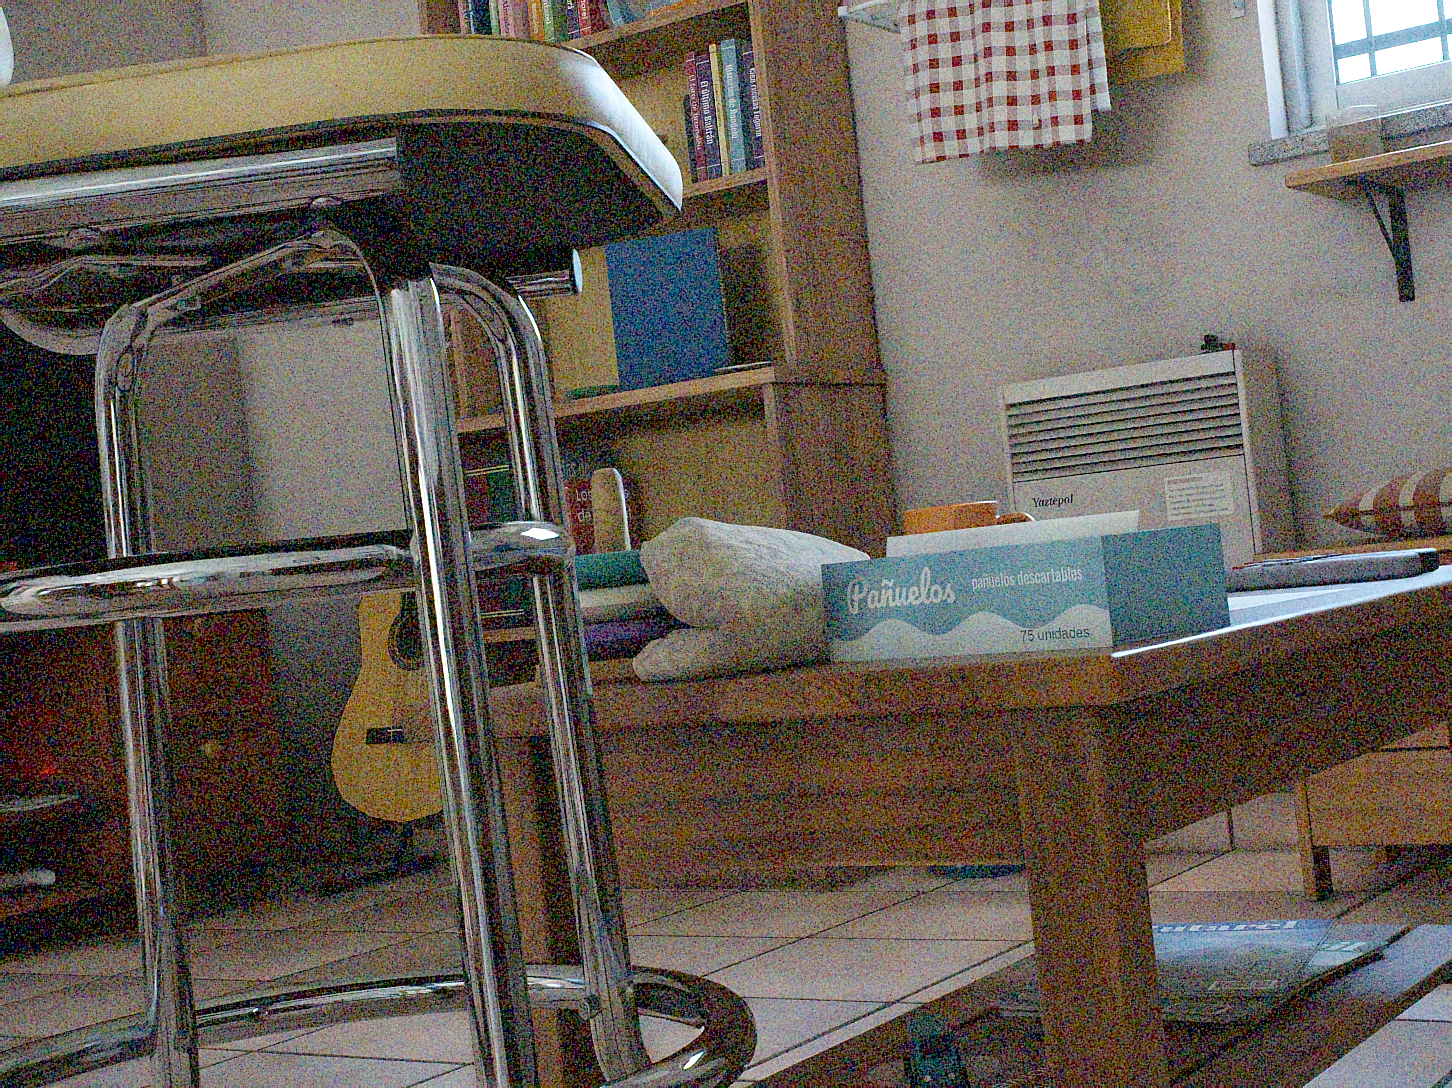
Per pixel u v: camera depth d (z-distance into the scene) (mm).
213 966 3156
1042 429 3209
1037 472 3227
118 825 3557
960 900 3036
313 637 4320
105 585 864
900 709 1162
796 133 3383
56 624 884
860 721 1229
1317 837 2728
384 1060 2381
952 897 3069
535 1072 866
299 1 4255
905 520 1796
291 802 4379
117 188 820
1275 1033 1519
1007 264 3397
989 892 3078
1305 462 3138
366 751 3842
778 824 1265
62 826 3639
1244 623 1249
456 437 881
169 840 1119
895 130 3500
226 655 3758
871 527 3457
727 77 3445
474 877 861
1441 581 1560
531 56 832
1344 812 2706
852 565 1285
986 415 3431
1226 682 1323
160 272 1031
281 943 3308
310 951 3200
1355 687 1514
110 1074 2464
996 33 3077
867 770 1228
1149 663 1124
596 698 1280
